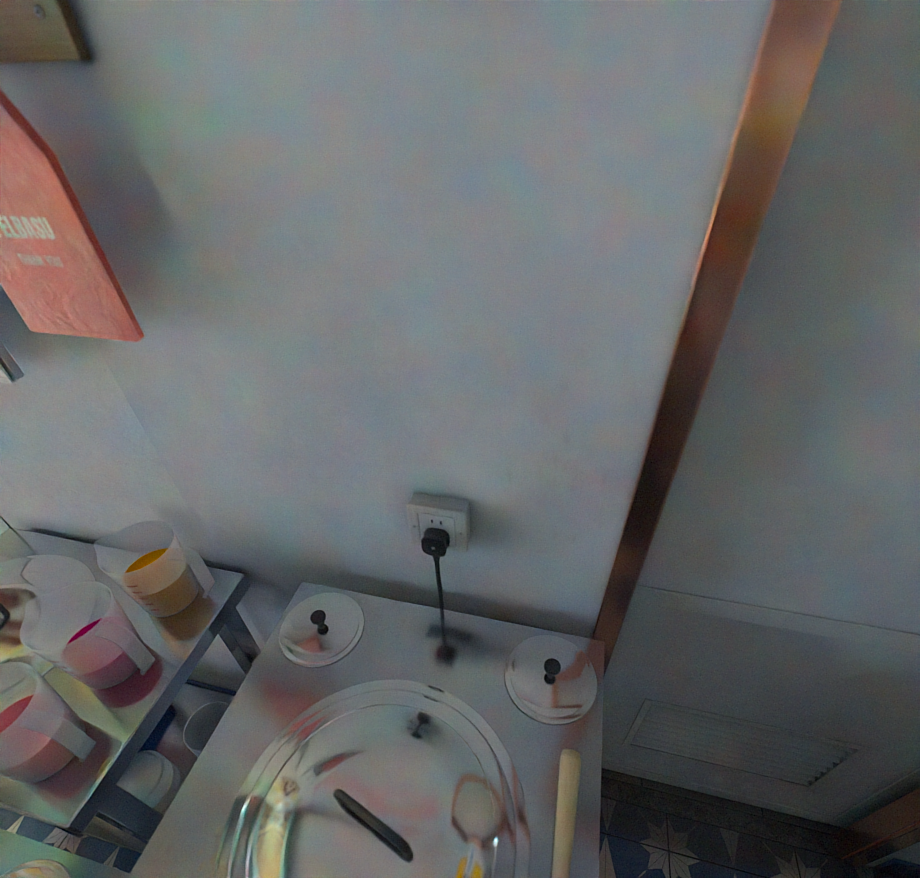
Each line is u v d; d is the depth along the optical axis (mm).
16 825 1300
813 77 333
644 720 1139
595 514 646
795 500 640
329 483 735
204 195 490
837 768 1052
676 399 503
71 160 500
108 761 700
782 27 316
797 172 423
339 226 478
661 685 1010
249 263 528
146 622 870
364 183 447
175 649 829
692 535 723
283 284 535
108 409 745
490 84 378
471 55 369
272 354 601
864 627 756
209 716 1205
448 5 354
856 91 382
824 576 713
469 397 573
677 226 410
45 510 1003
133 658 789
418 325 528
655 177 391
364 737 644
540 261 454
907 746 942
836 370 522
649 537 639
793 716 968
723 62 339
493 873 539
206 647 863
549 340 503
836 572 703
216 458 760
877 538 648
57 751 677
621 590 722
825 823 1250
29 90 464
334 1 368
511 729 661
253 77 413
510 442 602
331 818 576
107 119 465
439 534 686
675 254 424
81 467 867
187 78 426
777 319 503
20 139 434
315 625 776
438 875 534
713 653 897
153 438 765
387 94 398
